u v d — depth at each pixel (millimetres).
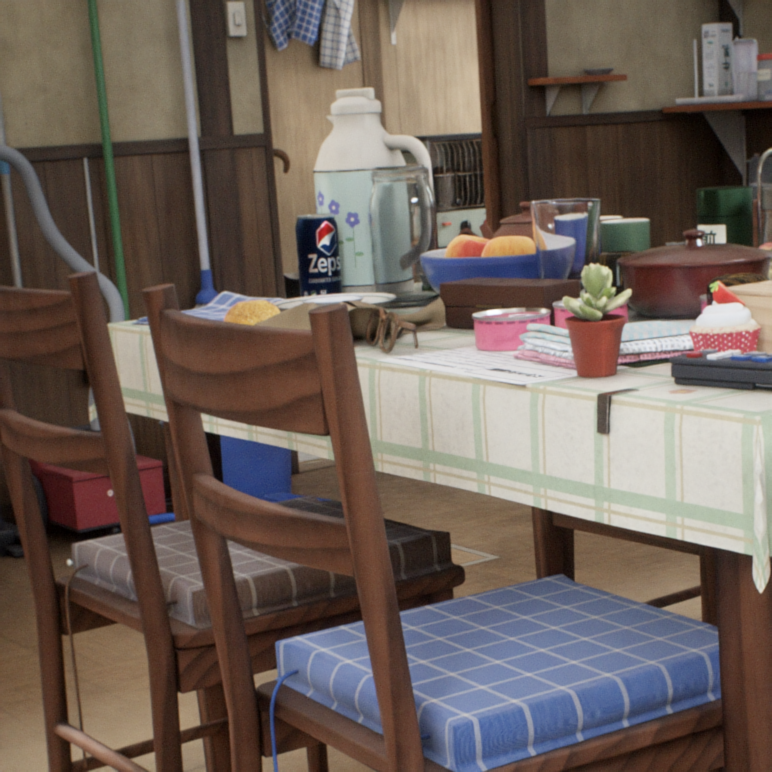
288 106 7413
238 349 1445
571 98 5712
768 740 1554
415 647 1713
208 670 1997
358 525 1392
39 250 4681
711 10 6029
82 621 2251
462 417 1735
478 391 1706
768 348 1682
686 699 1629
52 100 4638
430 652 1695
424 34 7776
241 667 1722
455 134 7483
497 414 1685
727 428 1434
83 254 4760
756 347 1695
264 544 1507
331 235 2399
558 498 1628
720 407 1459
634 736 1577
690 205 6112
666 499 1509
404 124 7786
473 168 7719
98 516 4458
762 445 1409
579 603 1834
